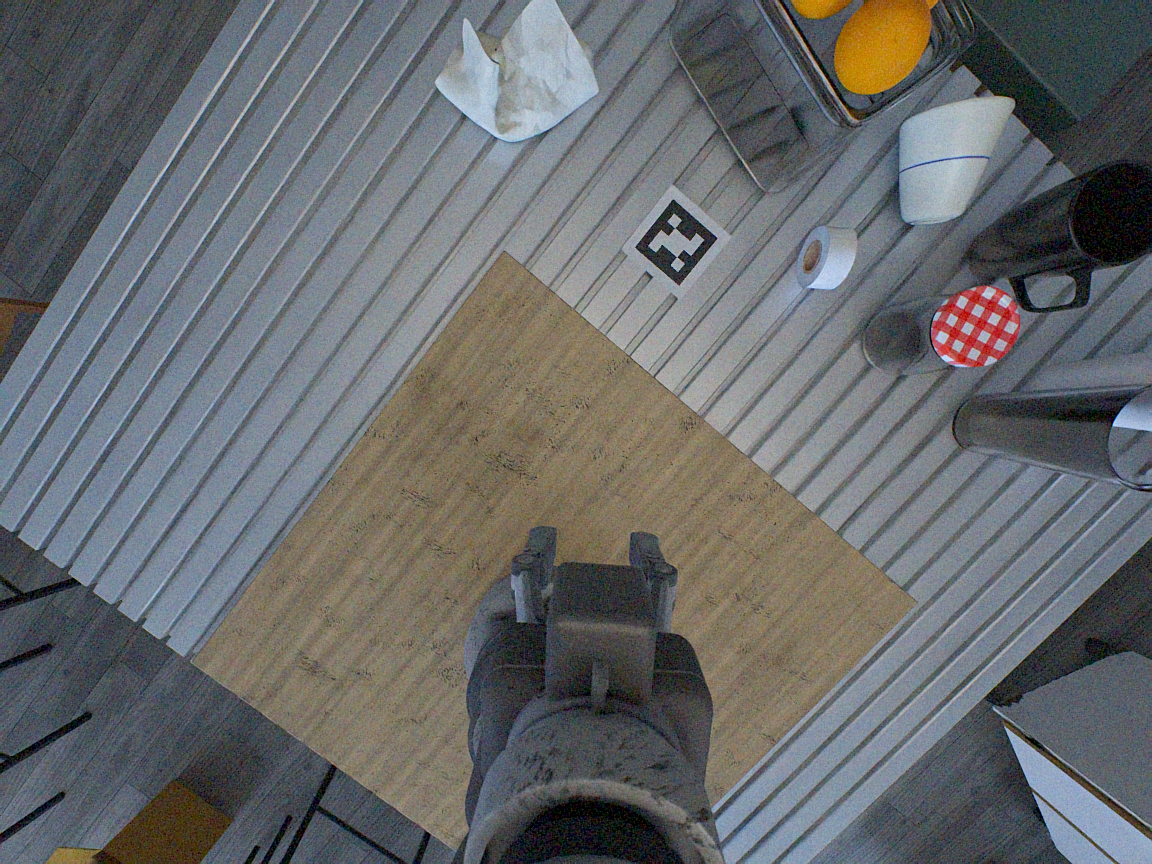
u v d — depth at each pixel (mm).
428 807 514
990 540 478
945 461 469
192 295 449
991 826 1548
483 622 433
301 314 450
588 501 462
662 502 461
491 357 443
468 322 439
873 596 471
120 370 465
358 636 486
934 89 424
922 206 391
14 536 1456
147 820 1439
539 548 183
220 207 437
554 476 459
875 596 471
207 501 478
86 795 1586
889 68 256
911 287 437
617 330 447
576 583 97
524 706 94
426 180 431
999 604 480
